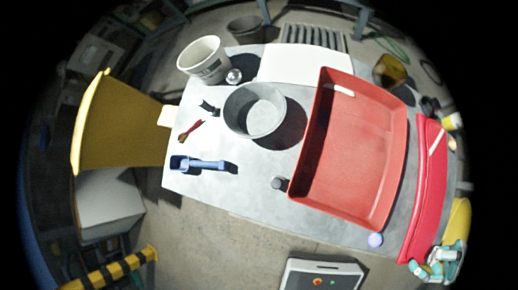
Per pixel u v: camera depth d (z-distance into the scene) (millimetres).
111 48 835
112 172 1119
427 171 139
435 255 76
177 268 1295
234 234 1029
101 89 328
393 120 178
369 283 711
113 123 487
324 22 541
